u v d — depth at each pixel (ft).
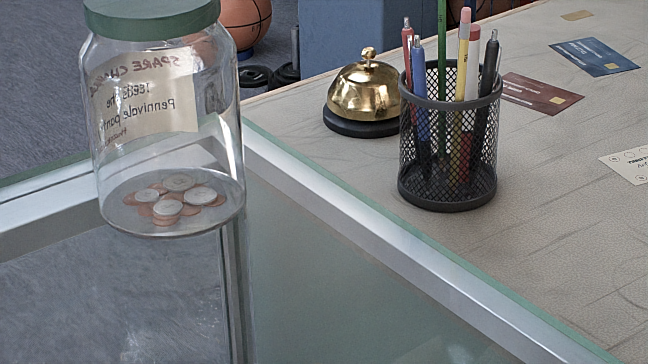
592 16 4.081
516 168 3.152
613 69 3.685
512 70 3.705
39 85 10.789
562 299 2.623
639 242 2.818
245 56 11.145
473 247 2.819
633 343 2.478
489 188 3.043
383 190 3.069
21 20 12.223
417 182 3.081
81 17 12.250
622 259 2.756
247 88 10.607
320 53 9.310
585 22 4.035
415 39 2.772
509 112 3.447
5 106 10.418
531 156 3.208
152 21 2.382
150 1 2.461
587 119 3.393
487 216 2.941
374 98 3.297
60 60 11.280
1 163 9.486
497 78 2.928
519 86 3.595
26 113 10.282
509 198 3.015
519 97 3.527
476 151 2.964
